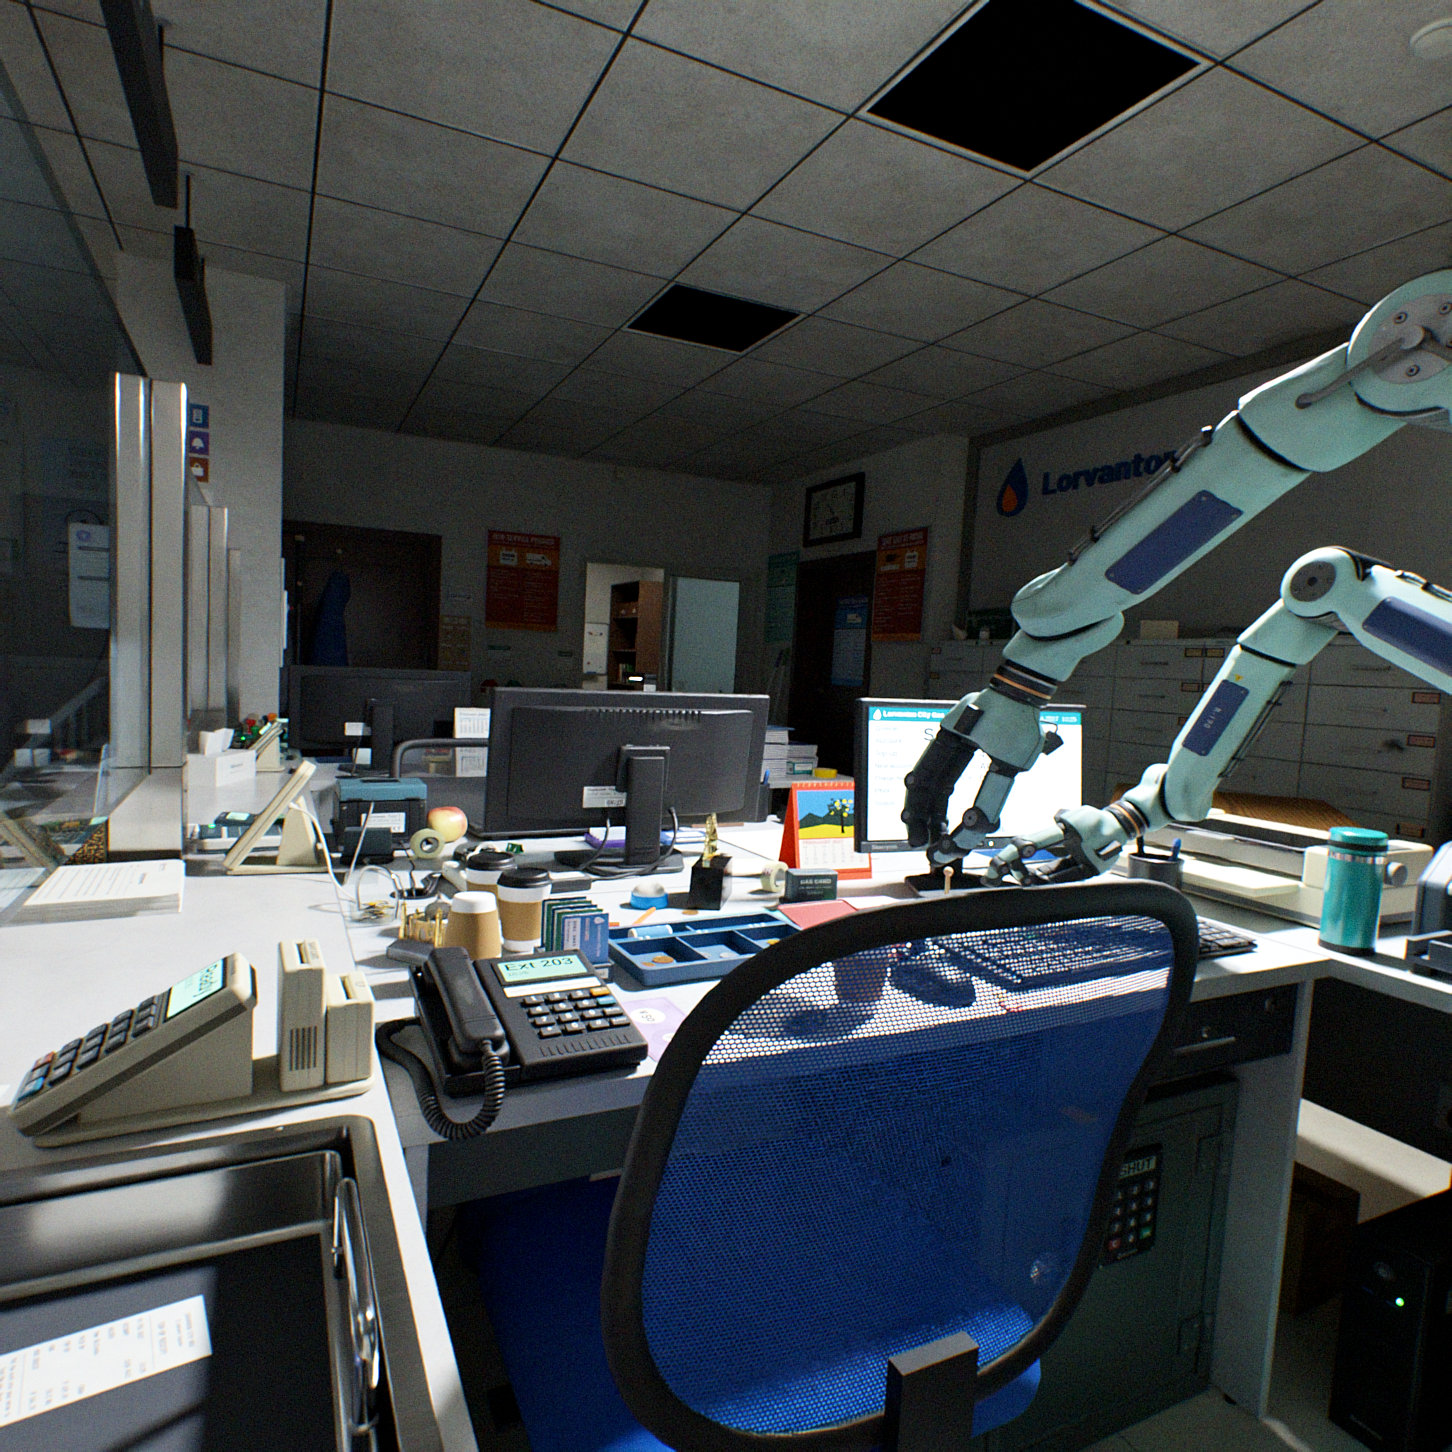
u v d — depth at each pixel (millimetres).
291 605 5950
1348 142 2393
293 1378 516
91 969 953
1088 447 4733
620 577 10485
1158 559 765
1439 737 2938
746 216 2925
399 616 6249
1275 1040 1238
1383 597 1023
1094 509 4693
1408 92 2182
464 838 1803
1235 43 2043
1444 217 2746
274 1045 791
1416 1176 2000
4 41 2220
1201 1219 1321
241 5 2059
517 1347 843
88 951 1007
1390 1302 1242
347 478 5935
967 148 2496
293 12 2074
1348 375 596
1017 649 881
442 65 2239
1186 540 744
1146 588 792
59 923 1101
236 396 3600
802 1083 583
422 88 2333
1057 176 2613
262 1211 636
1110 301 3457
